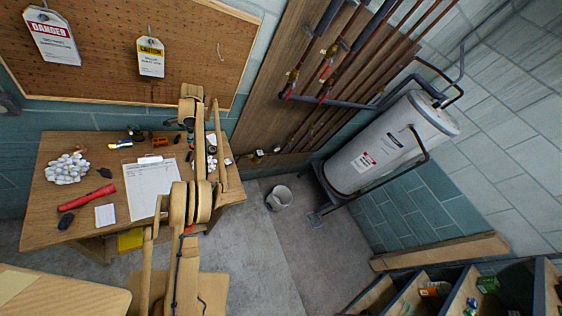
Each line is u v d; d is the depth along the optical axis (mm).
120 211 758
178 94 867
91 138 861
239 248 1720
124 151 893
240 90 1015
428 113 1350
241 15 687
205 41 718
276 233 1964
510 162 1437
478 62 1530
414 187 1974
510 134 1426
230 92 970
